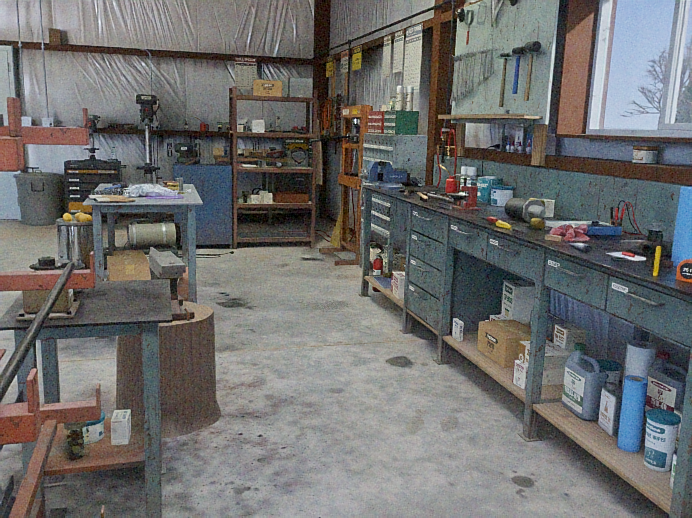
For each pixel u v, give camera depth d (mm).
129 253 5128
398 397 3472
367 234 5391
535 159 3962
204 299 5261
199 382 3029
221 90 9440
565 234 2978
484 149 4881
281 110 9708
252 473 2682
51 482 2562
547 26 3780
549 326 3606
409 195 4674
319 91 9641
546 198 3915
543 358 2975
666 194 2995
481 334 3673
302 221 9612
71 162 8526
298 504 2474
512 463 2826
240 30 9343
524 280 3961
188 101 9355
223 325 4606
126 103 9146
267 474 2677
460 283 3971
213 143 9556
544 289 2906
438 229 3972
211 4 9186
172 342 2916
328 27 9497
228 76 9427
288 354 4067
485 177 4276
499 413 3316
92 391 3439
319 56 9544
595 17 3737
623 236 3103
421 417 3242
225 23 9277
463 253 3937
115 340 4234
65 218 5023
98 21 8866
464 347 3755
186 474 2661
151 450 2203
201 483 2599
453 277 3951
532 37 3931
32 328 1127
